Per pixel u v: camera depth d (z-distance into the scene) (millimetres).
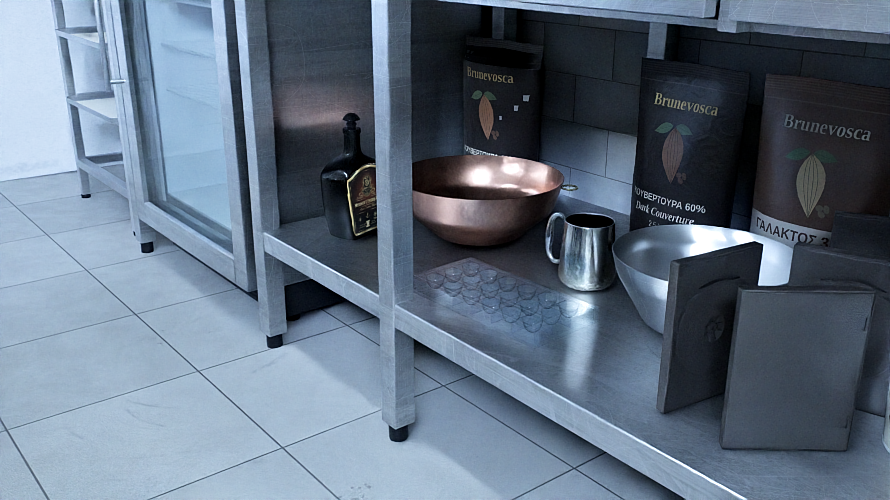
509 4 1017
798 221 1315
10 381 1614
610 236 1353
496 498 1286
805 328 910
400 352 1362
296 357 1705
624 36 1713
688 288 983
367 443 1421
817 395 937
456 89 1921
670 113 1480
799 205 1313
